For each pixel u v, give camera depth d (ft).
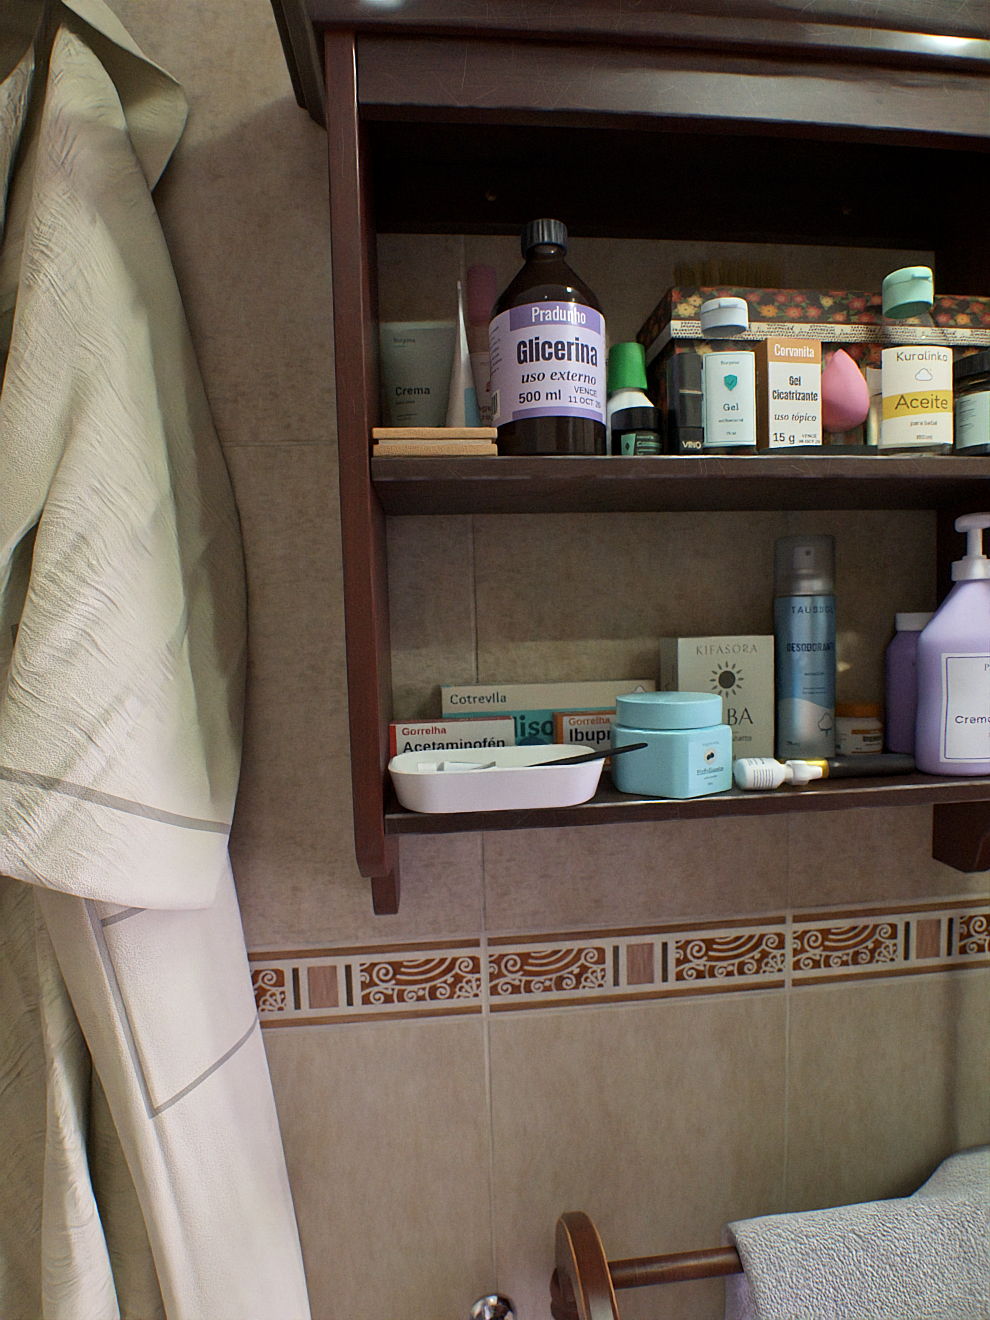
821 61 1.547
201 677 1.740
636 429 1.646
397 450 1.531
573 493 1.747
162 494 1.632
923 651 1.780
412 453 1.535
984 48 1.543
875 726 2.030
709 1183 2.257
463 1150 2.171
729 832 2.186
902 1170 2.323
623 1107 2.212
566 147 1.864
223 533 1.908
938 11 1.507
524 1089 2.177
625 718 1.715
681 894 2.184
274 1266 1.878
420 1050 2.138
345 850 2.078
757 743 1.992
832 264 2.104
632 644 2.120
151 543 1.579
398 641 2.054
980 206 1.933
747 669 1.974
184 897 1.592
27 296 1.508
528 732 2.003
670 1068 2.218
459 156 1.890
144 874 1.496
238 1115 1.813
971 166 1.956
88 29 1.772
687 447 1.617
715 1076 2.234
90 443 1.501
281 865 2.063
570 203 1.963
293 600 2.019
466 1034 2.148
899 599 2.191
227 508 1.931
